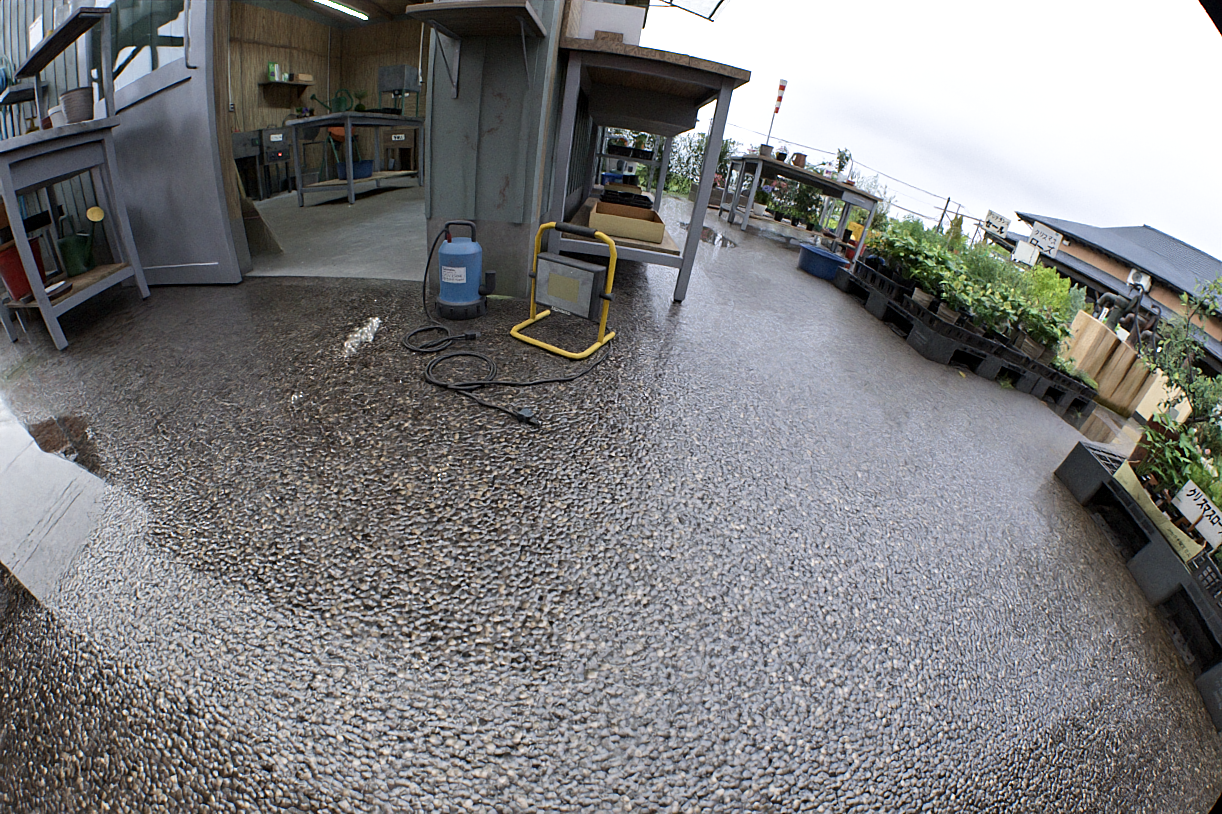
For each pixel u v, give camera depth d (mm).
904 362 1389
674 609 471
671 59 875
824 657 421
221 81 763
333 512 501
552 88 940
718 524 597
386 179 4591
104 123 520
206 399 629
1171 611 344
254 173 3314
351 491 538
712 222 3755
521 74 816
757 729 346
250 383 698
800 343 1294
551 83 911
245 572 387
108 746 142
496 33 718
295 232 1850
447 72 803
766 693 383
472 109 869
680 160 5959
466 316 1050
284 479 525
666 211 3844
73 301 650
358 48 3832
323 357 818
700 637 441
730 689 387
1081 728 244
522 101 864
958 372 1482
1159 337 1644
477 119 888
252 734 242
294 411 654
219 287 1123
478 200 1041
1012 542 607
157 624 282
